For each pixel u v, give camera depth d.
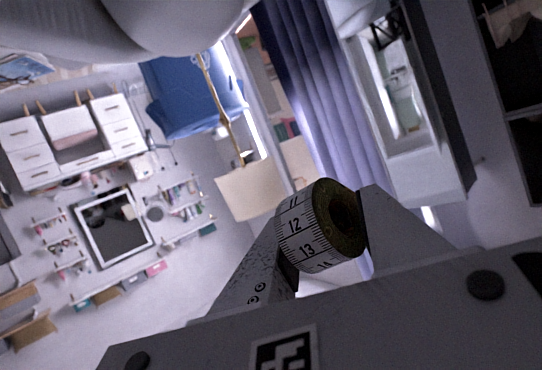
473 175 1.661
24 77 1.407
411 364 0.057
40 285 3.583
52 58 1.798
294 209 0.130
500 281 0.061
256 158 3.838
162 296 4.143
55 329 3.615
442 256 0.091
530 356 0.051
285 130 5.853
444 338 0.058
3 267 3.451
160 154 4.259
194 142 4.474
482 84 1.680
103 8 1.297
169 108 2.510
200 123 2.591
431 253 0.098
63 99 3.587
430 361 0.056
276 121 6.131
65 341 3.649
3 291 3.436
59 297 3.653
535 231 1.747
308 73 2.012
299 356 0.067
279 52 2.227
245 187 1.814
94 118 3.712
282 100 6.225
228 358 0.074
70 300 3.698
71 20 1.154
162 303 4.137
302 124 2.276
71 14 1.157
